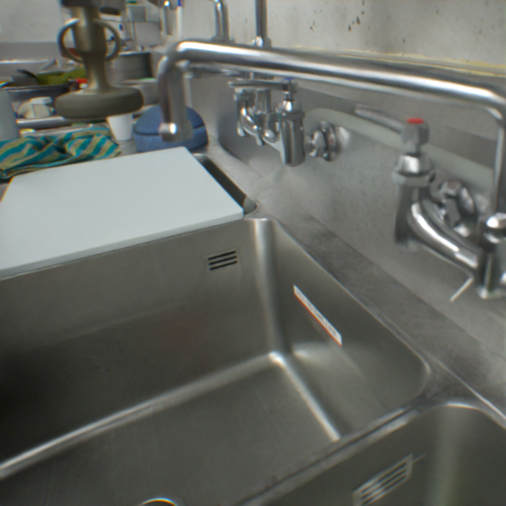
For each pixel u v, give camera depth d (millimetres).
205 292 686
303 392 725
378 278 547
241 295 731
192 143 1091
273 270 735
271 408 691
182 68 290
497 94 267
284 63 275
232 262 700
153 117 1041
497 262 301
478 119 398
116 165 909
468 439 370
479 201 399
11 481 545
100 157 990
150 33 2160
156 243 613
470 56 463
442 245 348
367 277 549
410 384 442
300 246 619
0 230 595
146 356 650
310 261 595
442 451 382
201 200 735
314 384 713
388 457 339
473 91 267
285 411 687
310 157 681
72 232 599
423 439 363
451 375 392
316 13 719
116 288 592
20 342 529
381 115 384
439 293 478
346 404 611
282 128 565
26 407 557
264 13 590
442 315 479
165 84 291
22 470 557
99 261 567
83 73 1690
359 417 582
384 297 509
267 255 727
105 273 576
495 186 292
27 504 520
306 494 289
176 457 590
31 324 532
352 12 629
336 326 570
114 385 628
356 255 601
